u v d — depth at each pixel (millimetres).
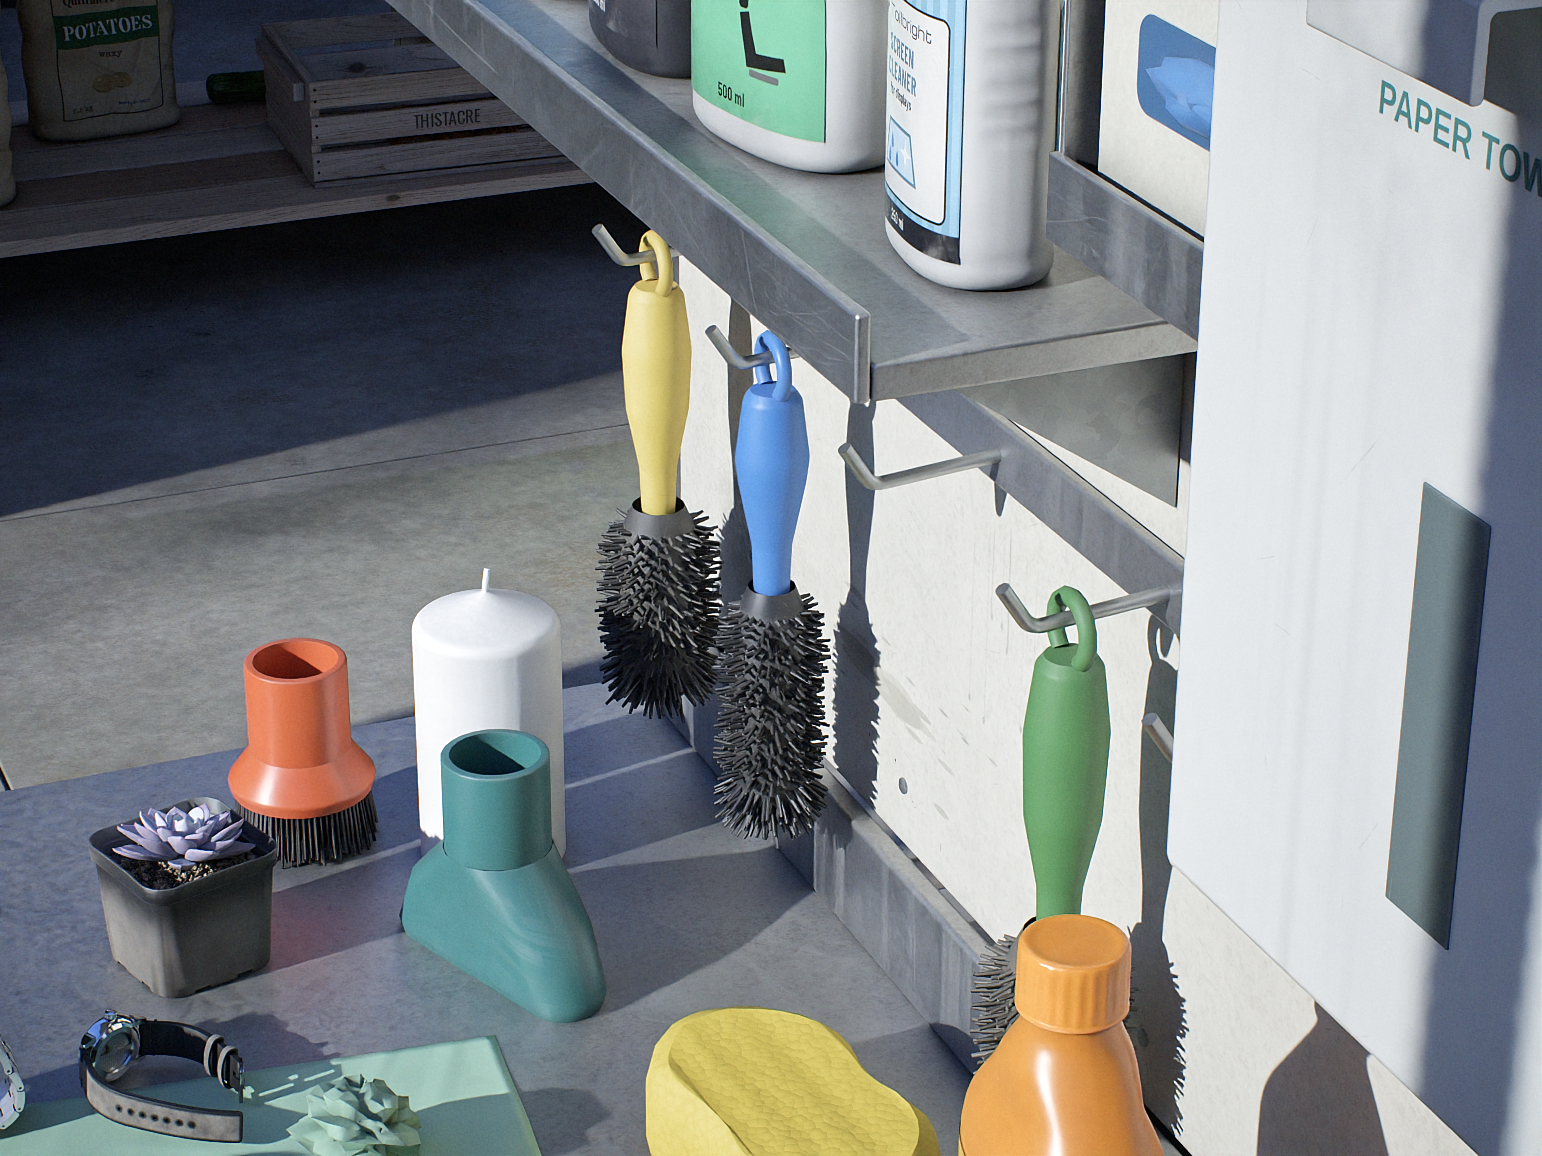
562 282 4927
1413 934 907
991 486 1418
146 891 1530
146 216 4585
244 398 4524
